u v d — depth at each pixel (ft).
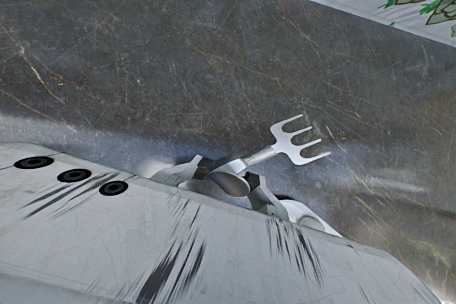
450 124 1.023
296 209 0.808
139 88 0.734
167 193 0.176
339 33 0.922
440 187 0.985
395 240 0.914
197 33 0.790
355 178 0.892
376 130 0.930
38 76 0.672
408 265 0.920
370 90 0.937
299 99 0.861
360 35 0.945
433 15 0.888
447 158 1.005
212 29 0.803
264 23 0.850
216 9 0.811
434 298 0.171
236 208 0.195
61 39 0.693
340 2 0.891
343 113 0.900
